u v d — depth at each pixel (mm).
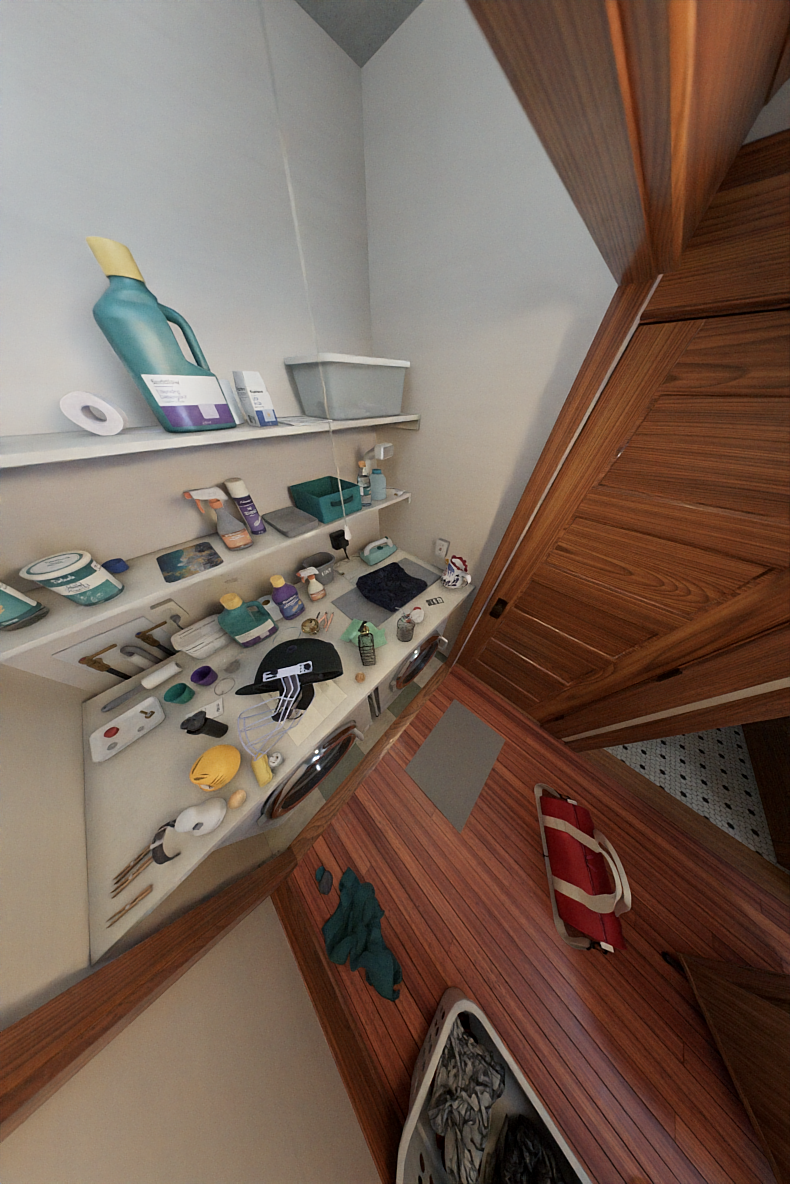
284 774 644
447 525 1173
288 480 975
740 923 977
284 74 506
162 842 505
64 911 449
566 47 138
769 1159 630
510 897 1024
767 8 198
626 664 934
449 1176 614
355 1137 609
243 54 465
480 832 1173
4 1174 275
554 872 1011
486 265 609
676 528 634
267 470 896
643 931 961
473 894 1030
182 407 505
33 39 350
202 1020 511
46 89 370
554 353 611
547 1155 664
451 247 634
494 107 482
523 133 476
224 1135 431
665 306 463
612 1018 828
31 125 375
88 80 386
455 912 995
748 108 280
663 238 321
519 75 151
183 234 518
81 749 684
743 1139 695
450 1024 710
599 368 527
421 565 1406
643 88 161
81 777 634
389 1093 738
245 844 1002
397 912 993
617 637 912
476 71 475
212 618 935
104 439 463
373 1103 691
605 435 630
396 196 653
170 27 408
